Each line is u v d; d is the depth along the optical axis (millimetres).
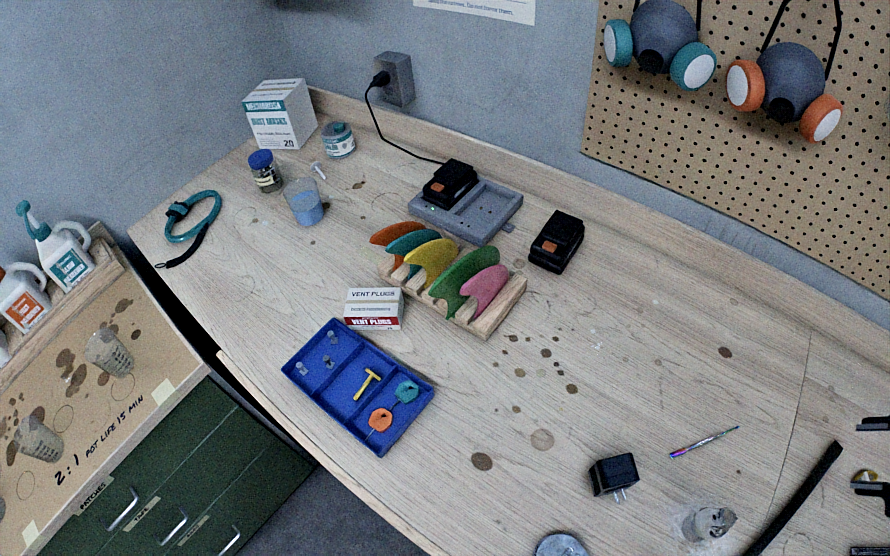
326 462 632
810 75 410
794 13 416
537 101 849
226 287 882
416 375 724
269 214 1026
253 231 991
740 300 761
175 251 972
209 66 1057
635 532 522
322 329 767
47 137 758
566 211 955
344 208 1015
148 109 965
